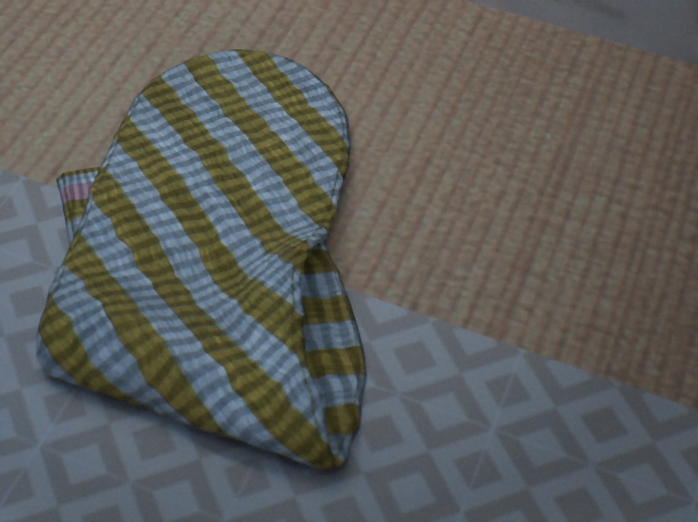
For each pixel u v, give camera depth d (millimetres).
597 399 406
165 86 496
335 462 382
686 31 509
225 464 388
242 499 380
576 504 381
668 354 419
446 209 460
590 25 524
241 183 457
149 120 482
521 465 389
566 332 424
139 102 489
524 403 404
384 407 402
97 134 483
